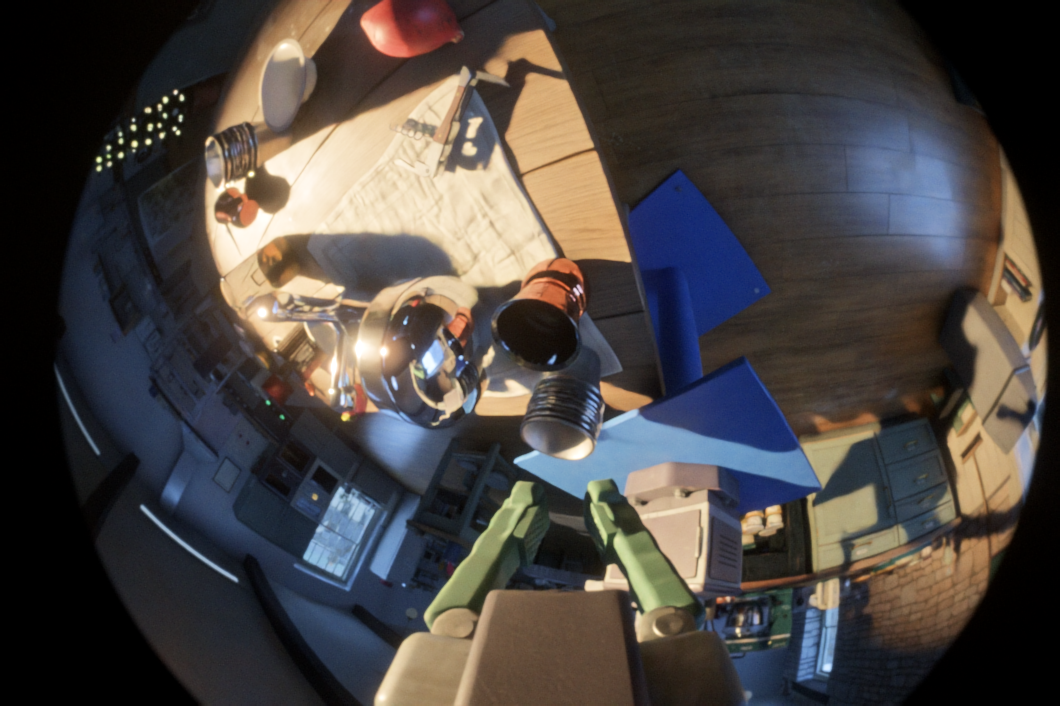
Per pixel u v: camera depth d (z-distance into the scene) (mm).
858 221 656
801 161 635
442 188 284
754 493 490
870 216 615
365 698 1099
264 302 258
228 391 2337
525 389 483
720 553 352
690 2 394
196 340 1933
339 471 3724
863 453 1090
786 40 359
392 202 307
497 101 210
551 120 216
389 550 4301
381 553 4283
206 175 302
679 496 432
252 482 2497
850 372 1075
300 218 352
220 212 284
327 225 350
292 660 984
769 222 827
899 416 1083
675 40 517
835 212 686
